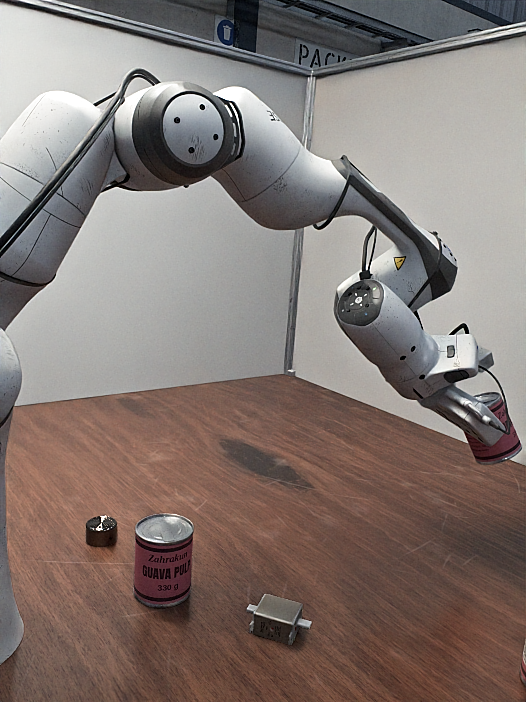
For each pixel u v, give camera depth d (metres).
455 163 1.428
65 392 1.554
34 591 0.788
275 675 0.674
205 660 0.689
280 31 4.374
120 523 0.973
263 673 0.675
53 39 1.361
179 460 1.235
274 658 0.700
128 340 1.627
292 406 1.643
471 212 1.403
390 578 0.875
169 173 0.622
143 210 1.574
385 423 1.558
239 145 0.702
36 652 0.682
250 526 0.994
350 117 1.687
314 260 1.848
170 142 0.601
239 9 4.141
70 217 0.619
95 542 0.899
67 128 0.600
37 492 1.056
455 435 1.482
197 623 0.750
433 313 1.509
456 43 1.380
